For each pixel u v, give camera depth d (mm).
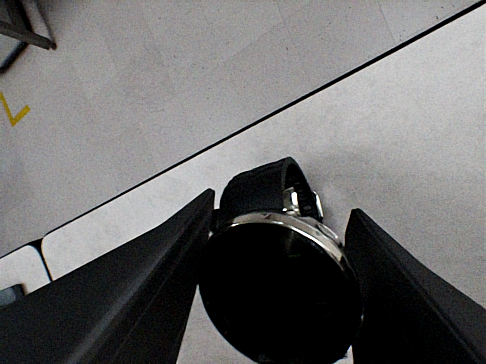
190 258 65
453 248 101
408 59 97
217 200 142
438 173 99
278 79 989
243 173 93
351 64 880
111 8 1272
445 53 93
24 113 1701
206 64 1105
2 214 2019
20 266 243
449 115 95
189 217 63
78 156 1545
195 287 74
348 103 108
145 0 1184
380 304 56
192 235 64
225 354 156
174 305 58
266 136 125
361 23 850
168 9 1141
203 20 1080
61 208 1695
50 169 1680
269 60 992
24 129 1730
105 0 1280
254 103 1043
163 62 1194
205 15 1073
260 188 72
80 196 1595
